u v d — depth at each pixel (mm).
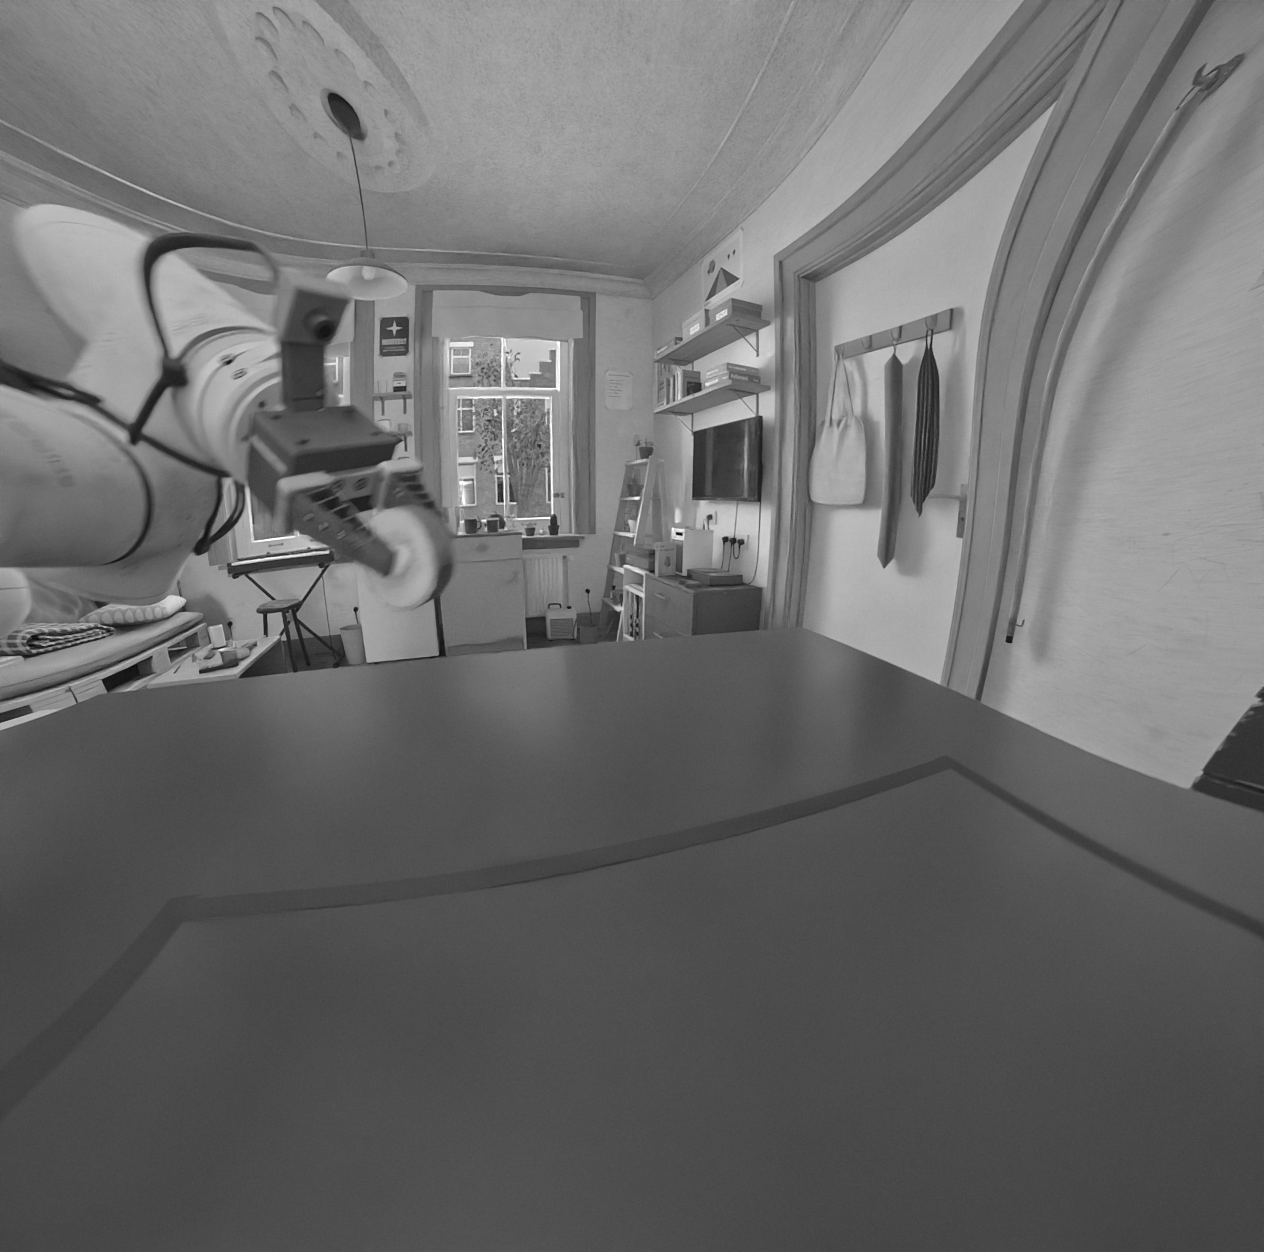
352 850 333
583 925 280
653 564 2965
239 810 363
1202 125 872
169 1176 152
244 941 239
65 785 381
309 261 2432
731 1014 218
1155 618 901
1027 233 1034
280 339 222
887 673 713
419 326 2846
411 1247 134
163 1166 154
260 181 1920
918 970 229
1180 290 861
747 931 272
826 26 1403
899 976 227
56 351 2319
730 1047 200
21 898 265
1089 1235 144
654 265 2849
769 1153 154
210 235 212
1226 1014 207
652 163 1815
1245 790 514
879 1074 178
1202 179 861
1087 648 1034
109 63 1670
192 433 259
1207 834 323
